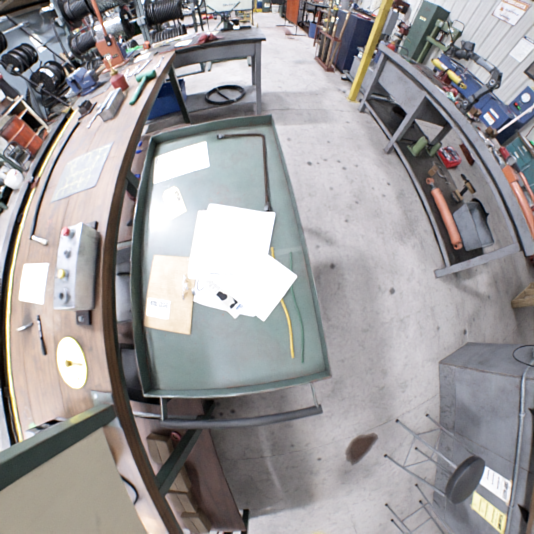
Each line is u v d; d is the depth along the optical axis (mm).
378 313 1284
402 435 997
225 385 430
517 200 559
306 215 1463
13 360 264
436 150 1456
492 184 720
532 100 863
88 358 325
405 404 1082
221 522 573
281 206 573
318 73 2215
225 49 983
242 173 602
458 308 1314
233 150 630
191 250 520
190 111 1524
